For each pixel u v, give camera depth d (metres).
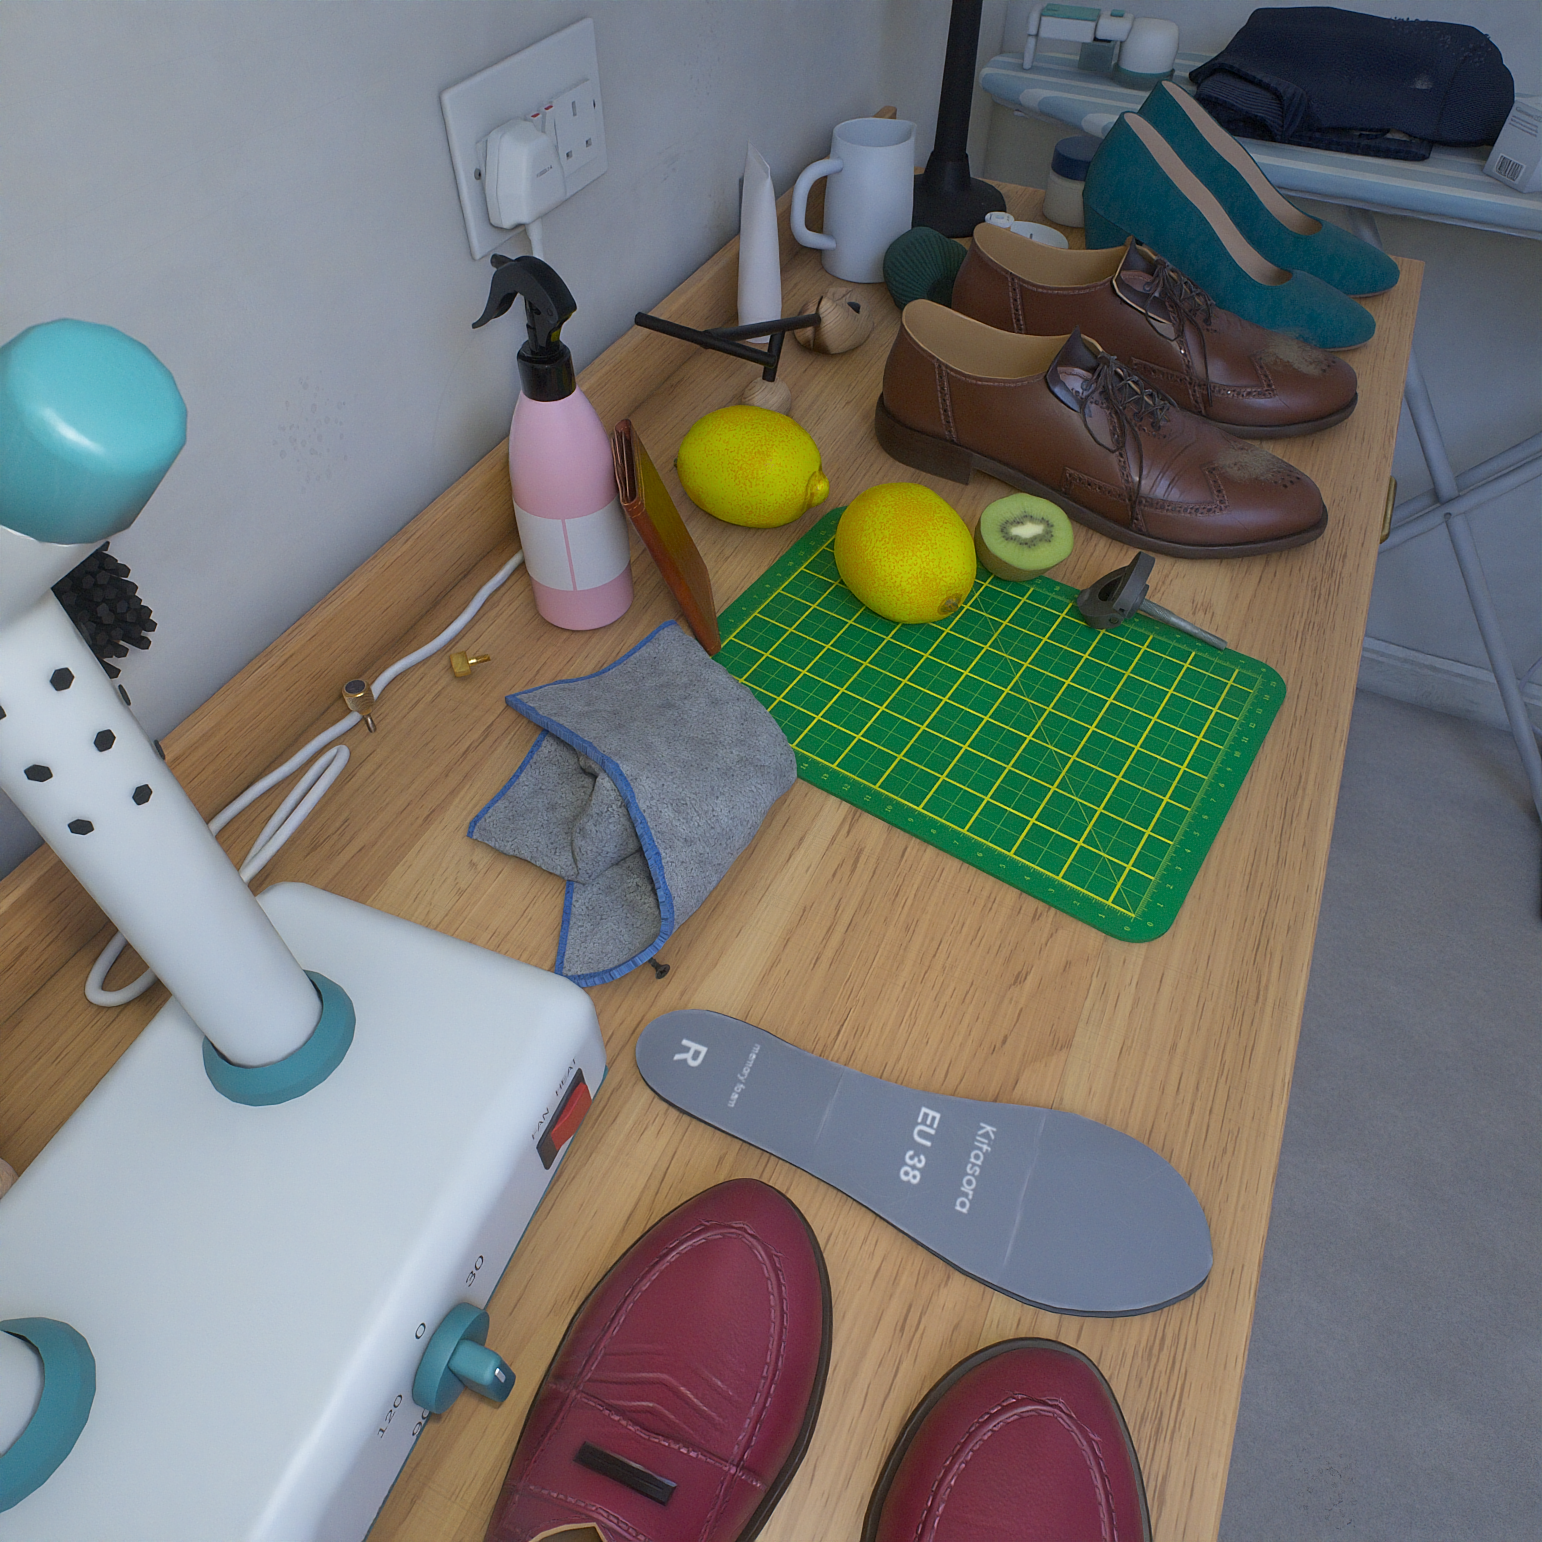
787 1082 0.441
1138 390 0.682
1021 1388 0.348
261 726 0.545
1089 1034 0.467
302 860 0.523
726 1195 0.388
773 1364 0.352
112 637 0.427
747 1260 0.369
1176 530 0.672
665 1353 0.345
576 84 0.643
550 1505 0.301
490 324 0.653
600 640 0.627
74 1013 0.468
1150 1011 0.474
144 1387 0.307
